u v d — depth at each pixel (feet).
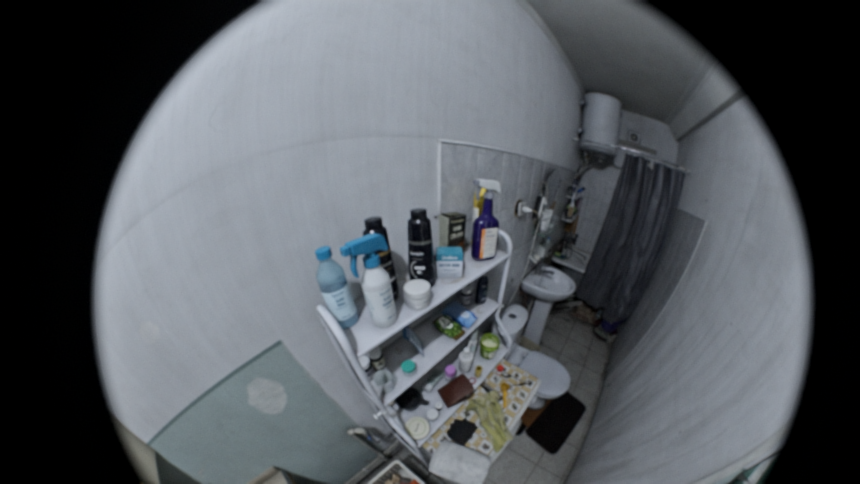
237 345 1.049
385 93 1.077
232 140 0.514
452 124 1.721
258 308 1.140
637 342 4.571
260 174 0.793
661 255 4.747
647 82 1.670
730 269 1.257
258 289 1.100
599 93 3.443
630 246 5.395
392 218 1.807
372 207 1.595
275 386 1.425
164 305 0.466
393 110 1.224
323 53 0.528
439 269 2.046
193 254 0.607
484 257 2.383
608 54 1.457
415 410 2.567
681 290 2.936
